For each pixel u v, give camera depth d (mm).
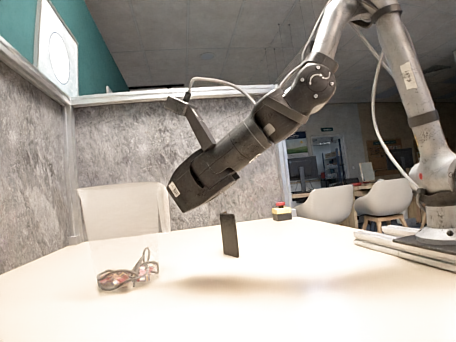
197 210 1250
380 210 2681
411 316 267
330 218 2534
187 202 479
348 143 6984
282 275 466
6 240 676
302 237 768
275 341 264
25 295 461
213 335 290
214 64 4135
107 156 1195
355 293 352
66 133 1133
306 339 260
